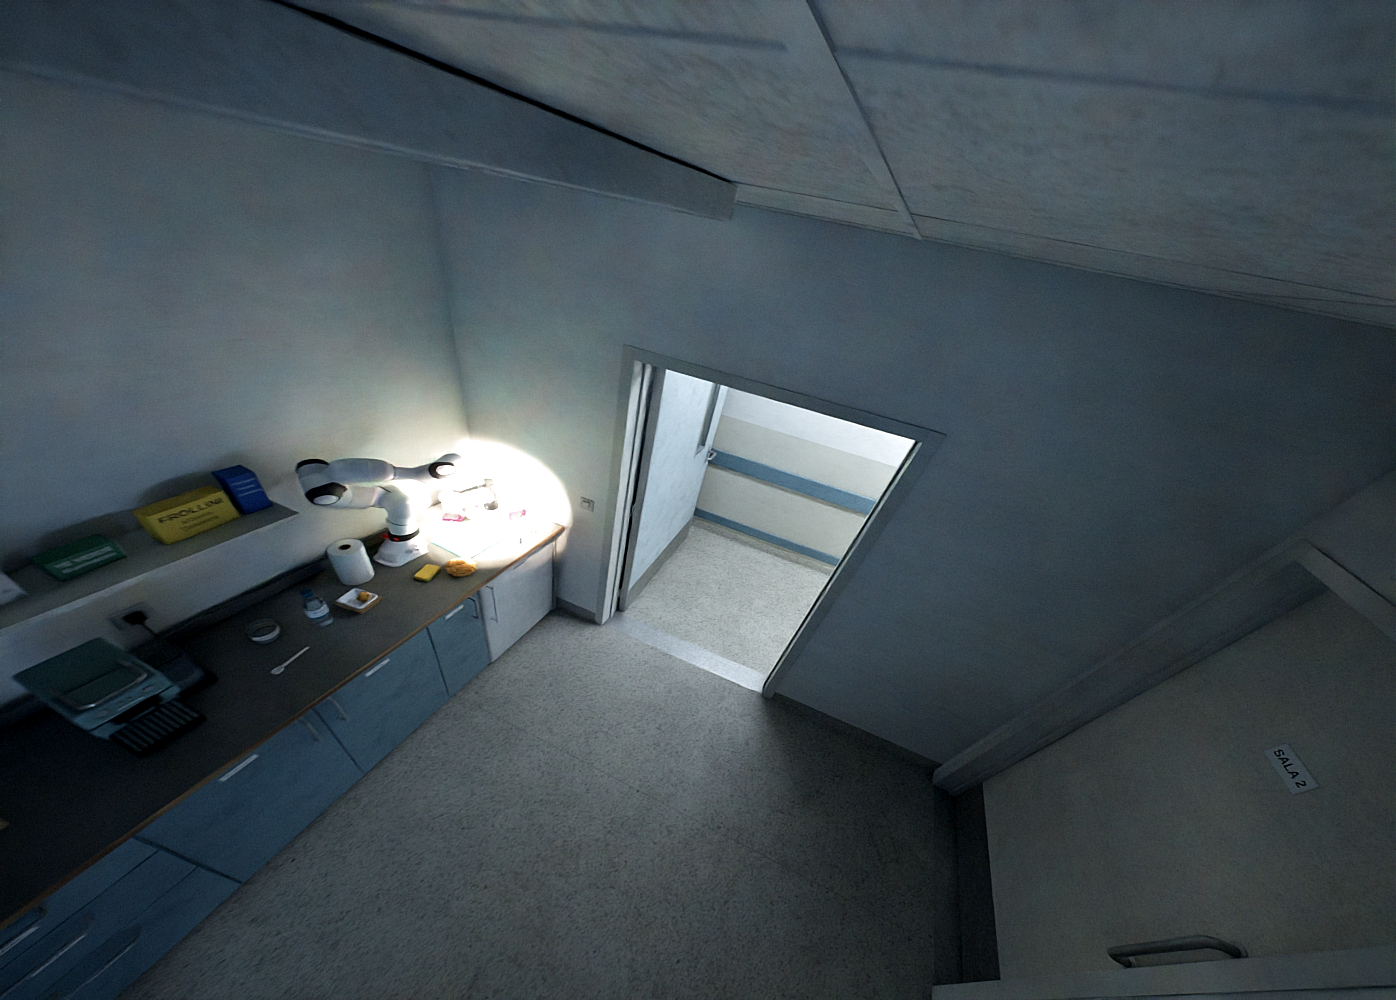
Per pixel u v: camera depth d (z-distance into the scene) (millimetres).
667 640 3010
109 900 1232
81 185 1045
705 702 2674
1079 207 333
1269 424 1199
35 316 1069
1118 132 170
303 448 1734
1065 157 215
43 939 1128
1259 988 937
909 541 1802
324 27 226
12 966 1094
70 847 1127
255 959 1556
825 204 752
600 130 431
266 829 1622
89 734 1332
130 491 1353
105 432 1254
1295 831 1093
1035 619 1783
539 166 370
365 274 1655
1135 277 1034
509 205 1653
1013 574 1712
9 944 1066
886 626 2095
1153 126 158
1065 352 1278
